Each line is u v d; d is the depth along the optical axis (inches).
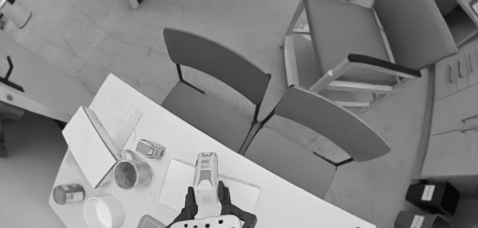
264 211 19.89
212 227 8.56
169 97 35.09
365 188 47.31
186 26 59.03
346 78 30.97
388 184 47.27
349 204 46.42
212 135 33.86
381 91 33.35
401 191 46.51
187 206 10.51
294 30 48.81
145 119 22.22
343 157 49.51
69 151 21.02
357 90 33.60
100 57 57.10
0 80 10.94
